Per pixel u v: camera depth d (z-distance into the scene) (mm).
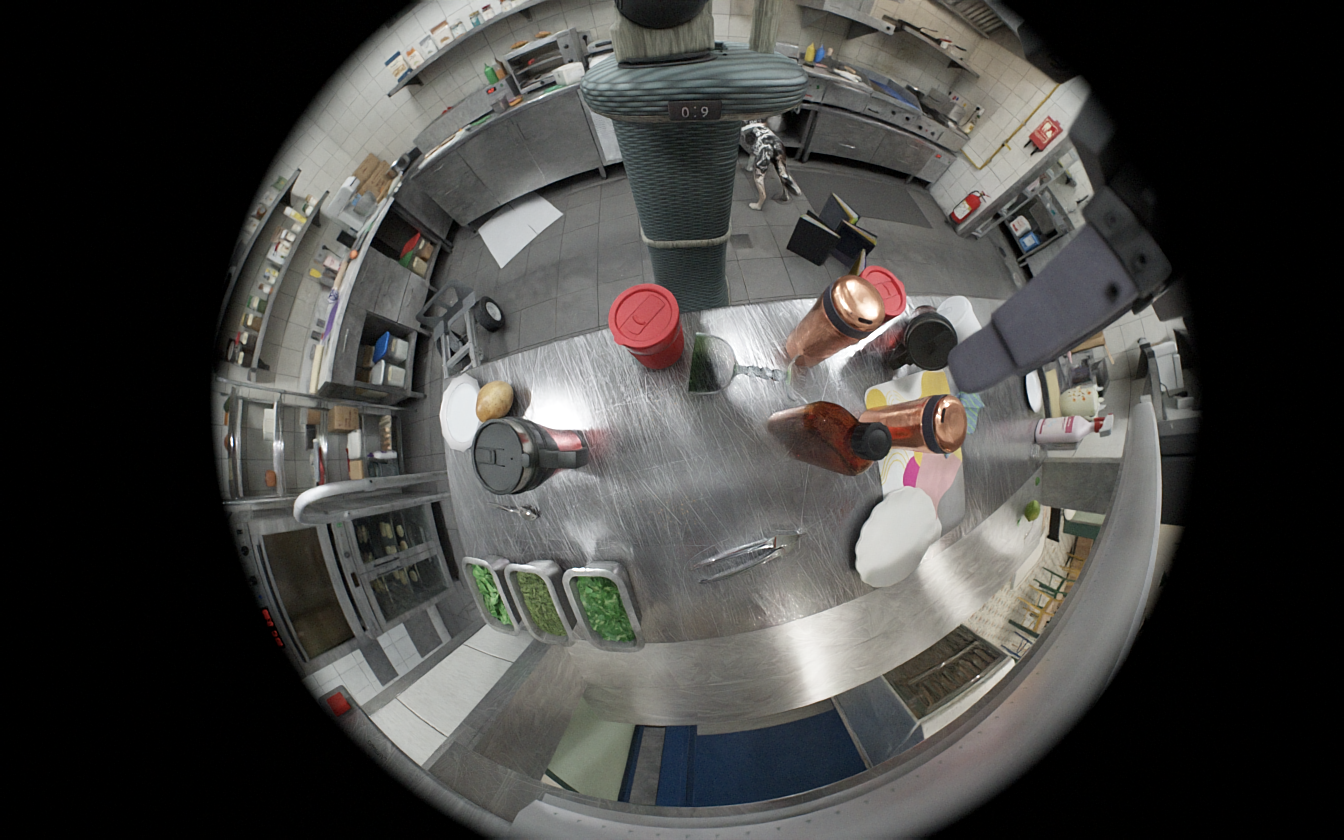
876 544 336
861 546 330
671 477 367
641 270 1394
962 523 352
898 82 774
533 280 1389
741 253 1417
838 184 1552
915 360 318
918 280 1437
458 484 353
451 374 1043
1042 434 349
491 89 496
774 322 402
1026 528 338
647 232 614
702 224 583
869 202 1534
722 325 400
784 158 1152
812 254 1351
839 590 339
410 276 1022
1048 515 1140
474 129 631
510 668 194
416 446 1212
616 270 1394
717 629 329
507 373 385
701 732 740
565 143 1066
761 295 1378
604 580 300
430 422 1244
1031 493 354
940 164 1225
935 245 1511
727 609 336
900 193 1590
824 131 1206
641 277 1387
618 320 274
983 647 417
